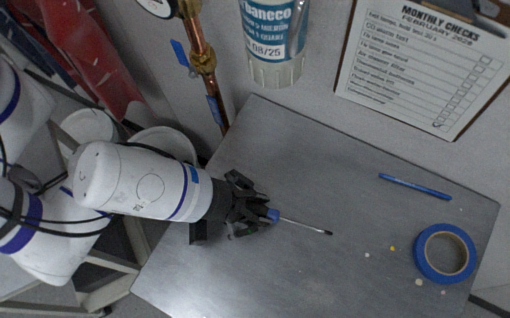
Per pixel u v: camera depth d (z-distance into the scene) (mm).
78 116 1701
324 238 799
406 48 558
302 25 508
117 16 946
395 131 776
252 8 467
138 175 574
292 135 884
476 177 772
